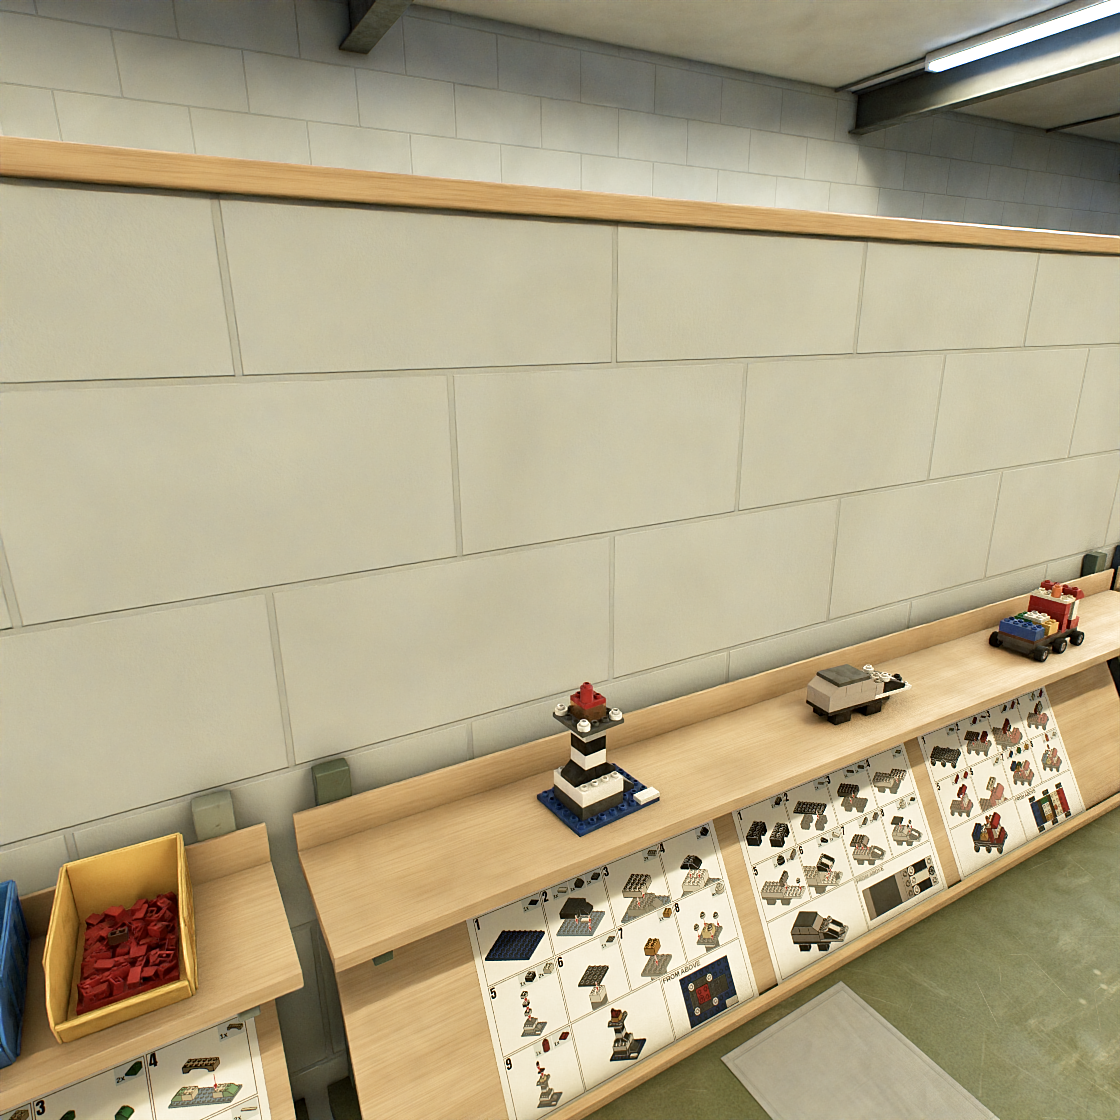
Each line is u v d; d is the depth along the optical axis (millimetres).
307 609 845
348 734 909
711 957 1127
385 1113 897
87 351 684
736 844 1191
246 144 3072
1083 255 1397
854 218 1084
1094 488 1635
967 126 5078
